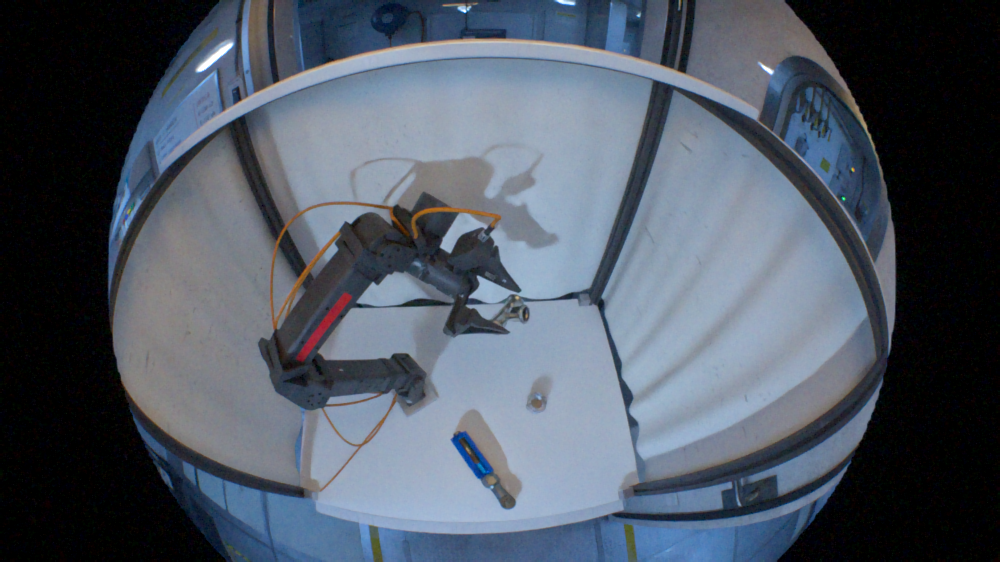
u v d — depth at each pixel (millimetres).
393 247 348
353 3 1558
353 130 466
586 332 825
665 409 533
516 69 418
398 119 465
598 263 828
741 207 315
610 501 516
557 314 863
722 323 379
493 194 606
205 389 286
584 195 634
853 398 68
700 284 428
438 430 637
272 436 467
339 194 557
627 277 715
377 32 1944
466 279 427
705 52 392
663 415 538
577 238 735
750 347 310
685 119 405
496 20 2040
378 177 562
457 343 794
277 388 288
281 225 565
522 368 753
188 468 651
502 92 446
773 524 594
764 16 145
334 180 530
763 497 257
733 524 306
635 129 514
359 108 438
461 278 426
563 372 747
